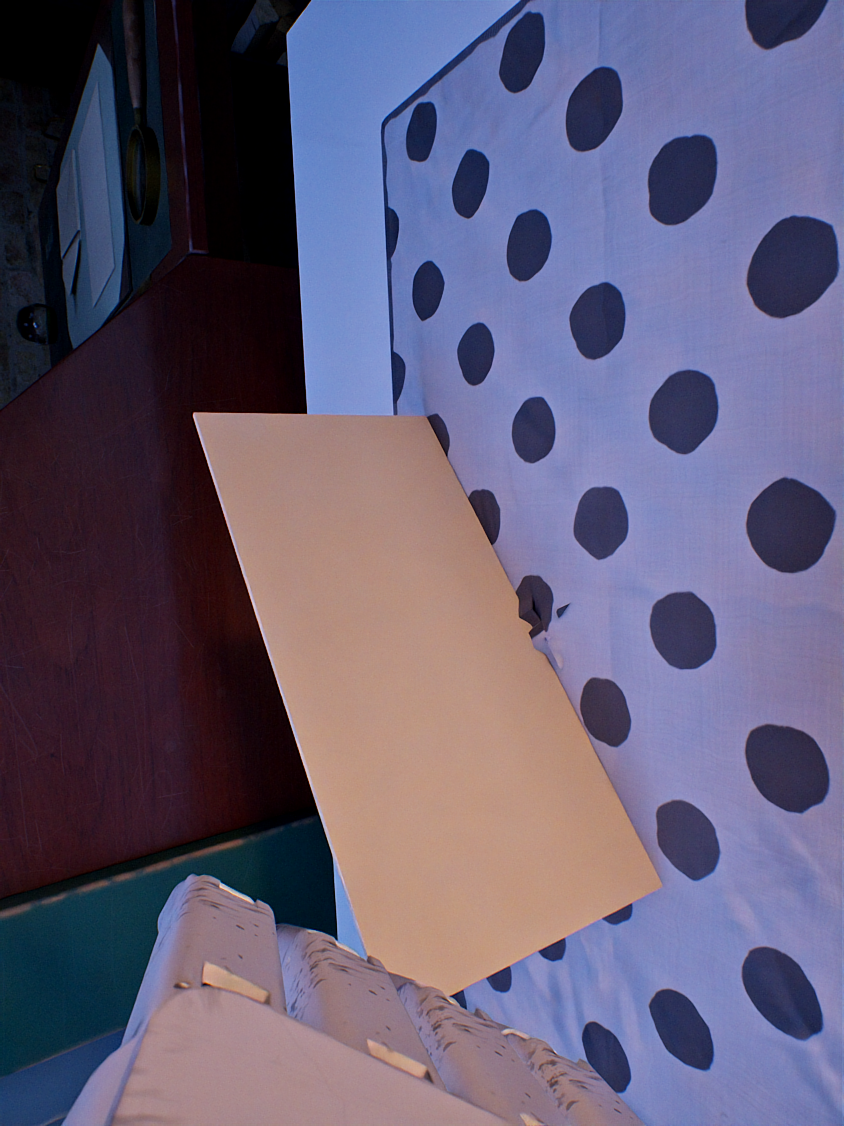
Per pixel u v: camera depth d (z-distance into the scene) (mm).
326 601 261
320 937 111
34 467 547
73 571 564
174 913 101
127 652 589
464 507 320
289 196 2144
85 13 1591
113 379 574
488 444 310
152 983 78
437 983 202
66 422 557
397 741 240
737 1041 231
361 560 278
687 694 236
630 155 235
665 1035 257
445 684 262
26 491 544
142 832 601
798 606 202
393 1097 57
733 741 223
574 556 271
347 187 391
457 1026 102
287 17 1902
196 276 606
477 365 311
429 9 317
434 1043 101
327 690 241
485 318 304
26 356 2097
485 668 273
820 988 206
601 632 265
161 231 664
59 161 1095
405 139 340
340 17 381
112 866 590
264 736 656
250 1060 53
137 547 590
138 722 596
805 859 207
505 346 295
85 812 576
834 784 198
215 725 631
